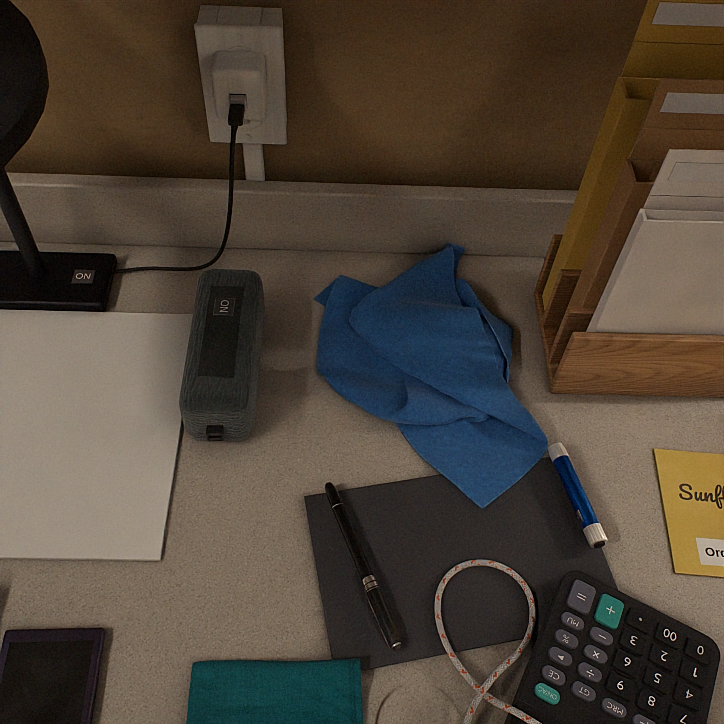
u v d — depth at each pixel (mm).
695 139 580
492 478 671
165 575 616
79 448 675
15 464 663
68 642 575
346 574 618
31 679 559
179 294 785
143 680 570
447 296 785
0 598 601
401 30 666
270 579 618
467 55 685
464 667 585
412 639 591
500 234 808
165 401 706
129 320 758
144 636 588
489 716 566
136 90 713
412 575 620
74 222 794
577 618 588
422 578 619
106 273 779
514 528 647
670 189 562
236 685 565
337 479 672
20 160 778
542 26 664
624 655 574
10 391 706
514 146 764
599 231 652
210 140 719
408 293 770
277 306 782
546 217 789
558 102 724
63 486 653
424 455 686
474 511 654
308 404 715
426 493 662
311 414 709
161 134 753
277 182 770
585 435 708
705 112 560
